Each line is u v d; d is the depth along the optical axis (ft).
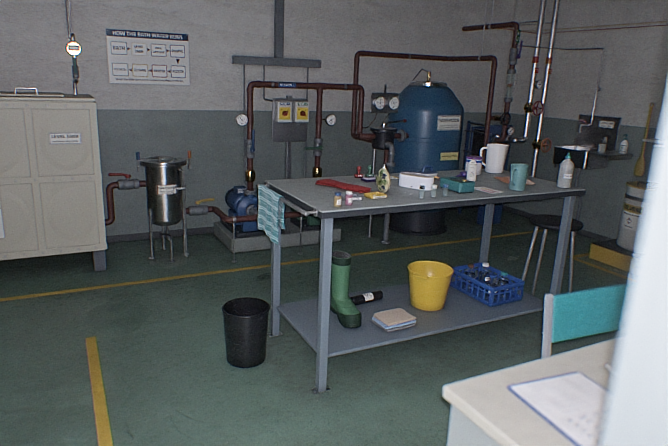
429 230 16.666
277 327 9.818
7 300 10.880
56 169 11.623
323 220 7.463
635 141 15.437
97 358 8.846
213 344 9.455
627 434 1.604
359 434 7.225
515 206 19.764
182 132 14.867
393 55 16.872
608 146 16.167
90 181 11.991
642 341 1.537
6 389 7.911
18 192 11.407
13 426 7.110
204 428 7.222
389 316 9.070
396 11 16.890
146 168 13.142
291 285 12.243
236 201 14.698
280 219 8.288
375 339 8.619
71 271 12.555
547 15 17.785
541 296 12.182
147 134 14.465
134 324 10.078
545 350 5.435
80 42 13.216
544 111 17.414
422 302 9.723
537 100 18.451
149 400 7.785
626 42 15.427
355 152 17.510
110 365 8.659
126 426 7.200
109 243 14.662
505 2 18.699
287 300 11.421
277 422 7.407
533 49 18.419
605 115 16.212
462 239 16.338
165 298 11.278
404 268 13.634
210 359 8.959
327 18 15.925
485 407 3.857
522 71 18.932
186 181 15.261
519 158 19.396
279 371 8.680
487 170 10.934
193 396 7.922
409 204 7.886
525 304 10.221
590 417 3.767
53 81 13.167
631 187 14.005
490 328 10.495
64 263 13.046
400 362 9.103
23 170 11.345
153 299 11.206
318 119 14.575
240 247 14.283
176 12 14.025
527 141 18.998
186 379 8.351
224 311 8.574
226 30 14.708
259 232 14.530
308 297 11.618
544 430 3.627
